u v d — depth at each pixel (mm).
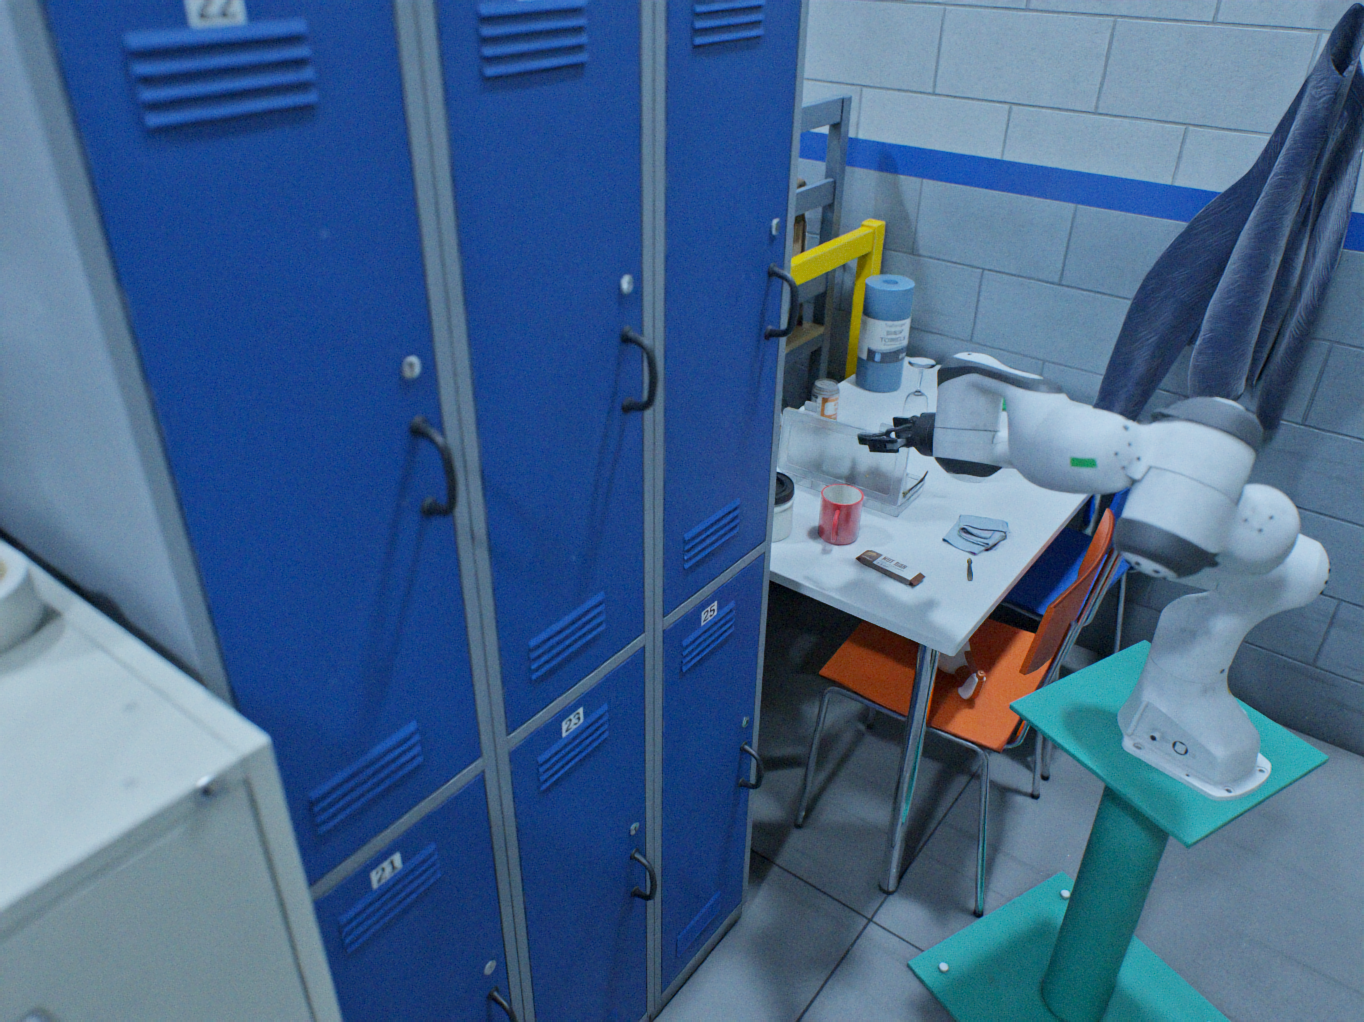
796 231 2666
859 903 2197
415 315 936
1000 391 1412
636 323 1203
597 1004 1720
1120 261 2469
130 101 685
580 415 1175
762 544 1656
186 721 751
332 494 927
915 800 2450
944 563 1991
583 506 1236
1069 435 1234
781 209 1375
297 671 961
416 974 1273
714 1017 1969
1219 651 1487
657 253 1192
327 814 1051
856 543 2049
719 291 1320
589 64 1008
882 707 2090
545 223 1031
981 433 1510
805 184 2633
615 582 1346
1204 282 2273
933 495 2218
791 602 3134
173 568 823
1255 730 1542
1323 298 2115
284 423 862
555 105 990
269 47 748
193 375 783
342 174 830
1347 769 2555
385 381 933
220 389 805
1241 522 1194
